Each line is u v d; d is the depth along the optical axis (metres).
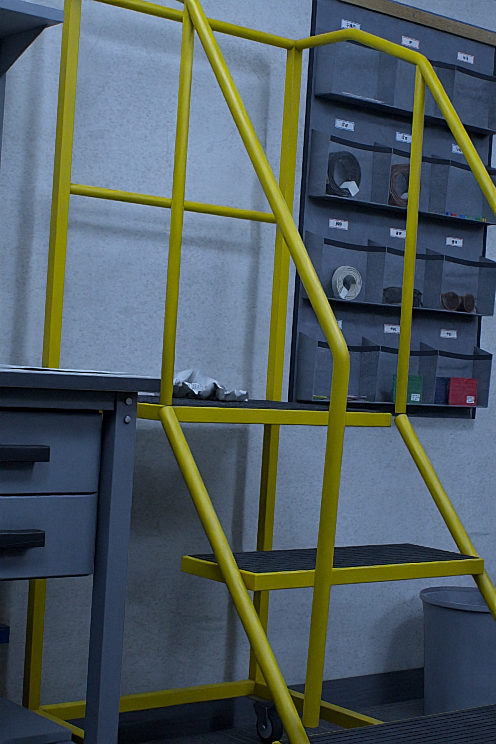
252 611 2.116
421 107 2.665
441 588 3.376
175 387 2.700
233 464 3.028
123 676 2.868
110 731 2.145
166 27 2.859
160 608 2.920
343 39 2.851
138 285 2.845
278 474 3.112
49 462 2.082
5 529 2.039
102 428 2.153
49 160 2.697
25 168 2.664
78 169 2.740
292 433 3.133
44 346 2.625
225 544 2.177
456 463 3.489
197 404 2.418
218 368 2.989
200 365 2.957
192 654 2.981
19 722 2.277
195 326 2.944
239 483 3.041
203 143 2.934
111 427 2.132
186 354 2.932
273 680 2.055
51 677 2.756
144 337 2.861
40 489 2.074
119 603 2.144
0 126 2.565
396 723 2.226
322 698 3.228
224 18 2.954
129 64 2.805
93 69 2.751
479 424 3.538
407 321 2.669
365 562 2.326
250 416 2.455
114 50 2.781
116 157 2.796
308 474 3.170
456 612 3.149
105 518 2.135
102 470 2.148
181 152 2.308
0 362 2.650
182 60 2.309
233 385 3.018
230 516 3.030
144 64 2.829
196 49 2.911
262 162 2.134
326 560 1.980
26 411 2.053
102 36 2.761
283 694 2.044
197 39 2.911
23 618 2.709
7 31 2.499
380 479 3.319
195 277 2.938
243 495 3.050
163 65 2.859
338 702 3.262
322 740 2.100
